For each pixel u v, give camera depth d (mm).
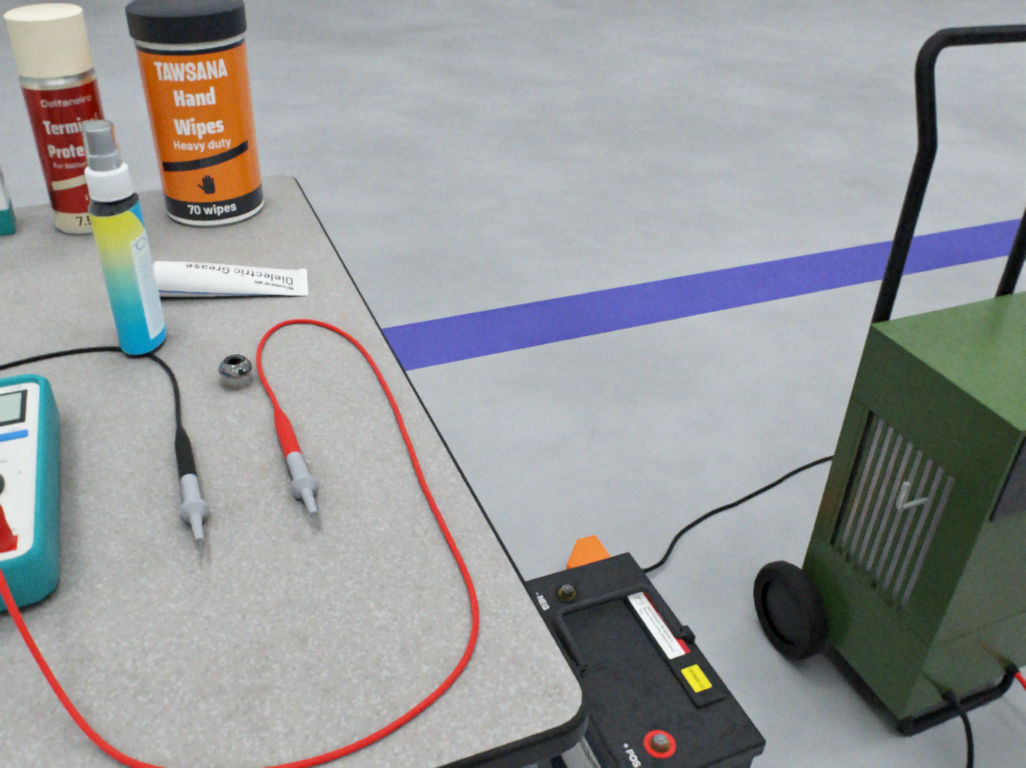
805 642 1317
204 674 442
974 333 1111
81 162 823
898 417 1108
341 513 542
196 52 788
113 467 572
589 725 1041
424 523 537
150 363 674
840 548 1279
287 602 482
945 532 1069
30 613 470
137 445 591
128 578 493
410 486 565
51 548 479
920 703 1209
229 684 437
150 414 620
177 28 770
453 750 411
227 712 424
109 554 508
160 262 750
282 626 469
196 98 808
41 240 848
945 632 1122
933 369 1040
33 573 460
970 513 1027
